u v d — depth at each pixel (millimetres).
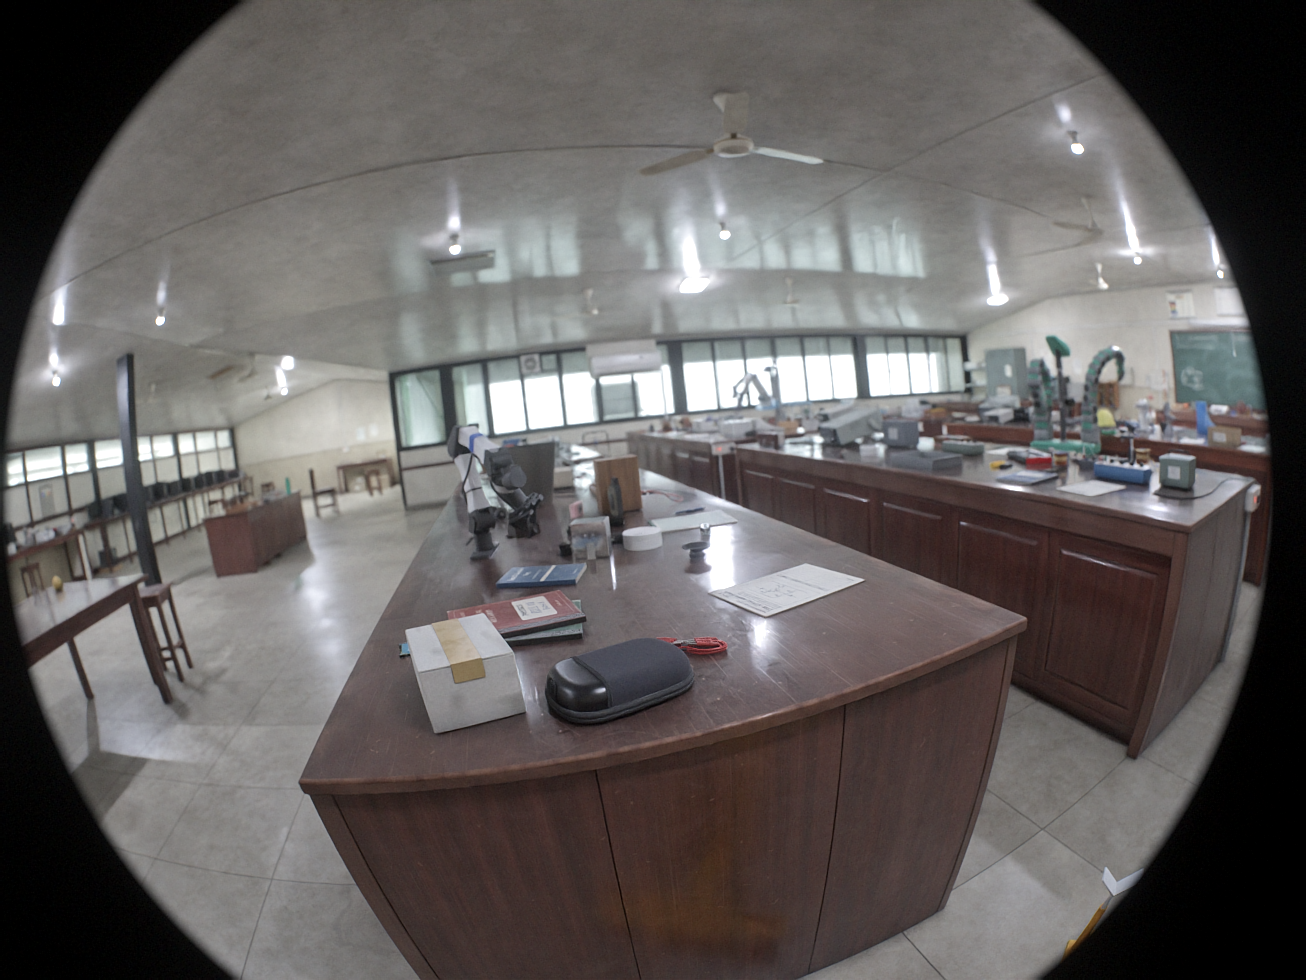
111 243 2174
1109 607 1493
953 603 1036
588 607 1316
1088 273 6254
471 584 1581
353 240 3990
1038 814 1248
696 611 1219
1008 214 4253
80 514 5835
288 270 4233
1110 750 1372
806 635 1020
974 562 2273
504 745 751
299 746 2160
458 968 735
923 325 10731
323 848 1479
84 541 5372
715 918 833
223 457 12136
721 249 6143
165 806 1463
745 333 10324
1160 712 1247
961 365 12135
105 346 3958
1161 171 2216
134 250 2456
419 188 3301
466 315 7431
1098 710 1503
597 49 1985
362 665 1045
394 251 4563
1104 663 1500
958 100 2263
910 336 11198
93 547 6127
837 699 795
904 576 1243
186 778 1713
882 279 7942
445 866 704
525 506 1757
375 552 6324
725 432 6122
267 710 2484
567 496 3038
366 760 700
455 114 2399
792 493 4022
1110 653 1473
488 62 1955
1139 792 1087
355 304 6183
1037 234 4761
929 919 1015
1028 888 969
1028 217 4229
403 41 1611
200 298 4077
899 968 879
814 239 5776
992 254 5979
